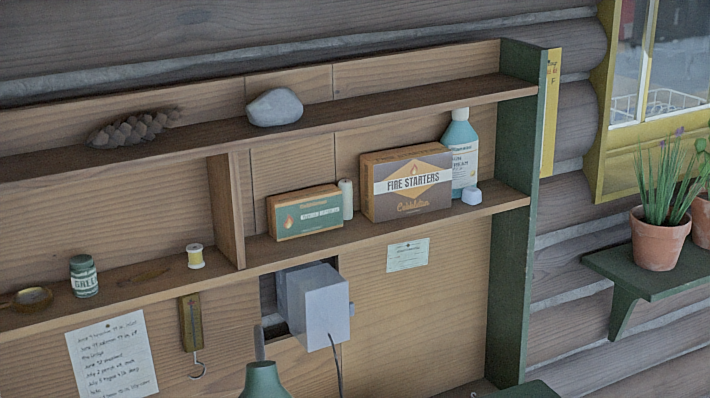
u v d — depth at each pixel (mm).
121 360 1321
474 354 1714
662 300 2032
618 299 1901
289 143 1337
